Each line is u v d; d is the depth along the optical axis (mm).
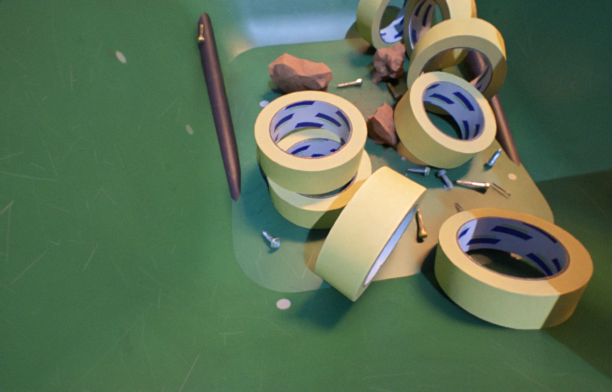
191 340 230
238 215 343
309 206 306
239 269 308
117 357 188
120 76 278
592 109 339
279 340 250
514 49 424
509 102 417
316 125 362
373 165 382
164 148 301
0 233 158
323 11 521
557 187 352
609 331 228
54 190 190
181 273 265
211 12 483
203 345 230
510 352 219
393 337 244
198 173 338
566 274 234
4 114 179
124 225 229
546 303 224
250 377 217
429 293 285
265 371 222
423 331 247
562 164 355
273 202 344
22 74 196
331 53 505
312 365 225
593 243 309
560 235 269
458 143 341
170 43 379
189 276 271
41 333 160
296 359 232
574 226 327
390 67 434
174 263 262
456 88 379
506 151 393
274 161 290
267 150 296
